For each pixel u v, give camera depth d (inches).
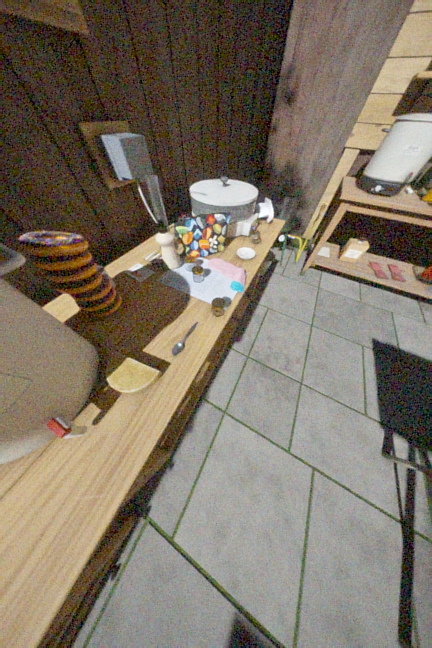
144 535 29.19
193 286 22.04
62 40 14.91
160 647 23.26
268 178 74.73
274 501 32.17
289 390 44.75
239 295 21.31
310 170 66.35
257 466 35.21
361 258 70.60
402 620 25.00
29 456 11.29
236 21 30.92
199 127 33.17
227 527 30.04
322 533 29.89
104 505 10.02
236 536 29.44
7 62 13.06
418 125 37.18
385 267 67.04
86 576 18.86
